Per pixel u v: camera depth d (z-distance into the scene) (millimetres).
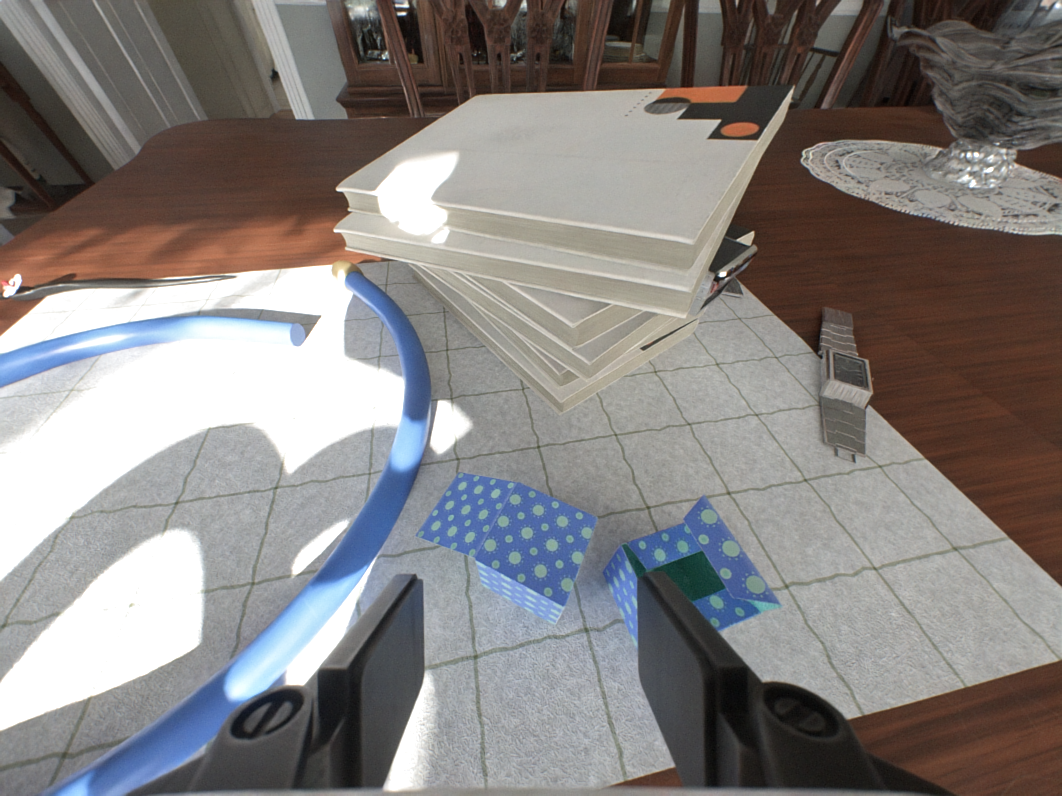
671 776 132
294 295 314
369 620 76
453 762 130
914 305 330
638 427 229
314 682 69
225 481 199
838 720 53
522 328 215
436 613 160
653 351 264
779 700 57
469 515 155
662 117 186
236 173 504
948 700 147
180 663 147
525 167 181
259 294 313
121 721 136
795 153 618
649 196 144
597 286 156
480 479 169
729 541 113
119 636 152
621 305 153
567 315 157
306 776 54
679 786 130
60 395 236
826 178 536
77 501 190
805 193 501
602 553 178
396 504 178
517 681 146
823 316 307
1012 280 362
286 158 548
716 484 204
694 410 238
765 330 295
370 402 237
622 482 204
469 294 238
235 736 54
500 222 169
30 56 1507
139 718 136
